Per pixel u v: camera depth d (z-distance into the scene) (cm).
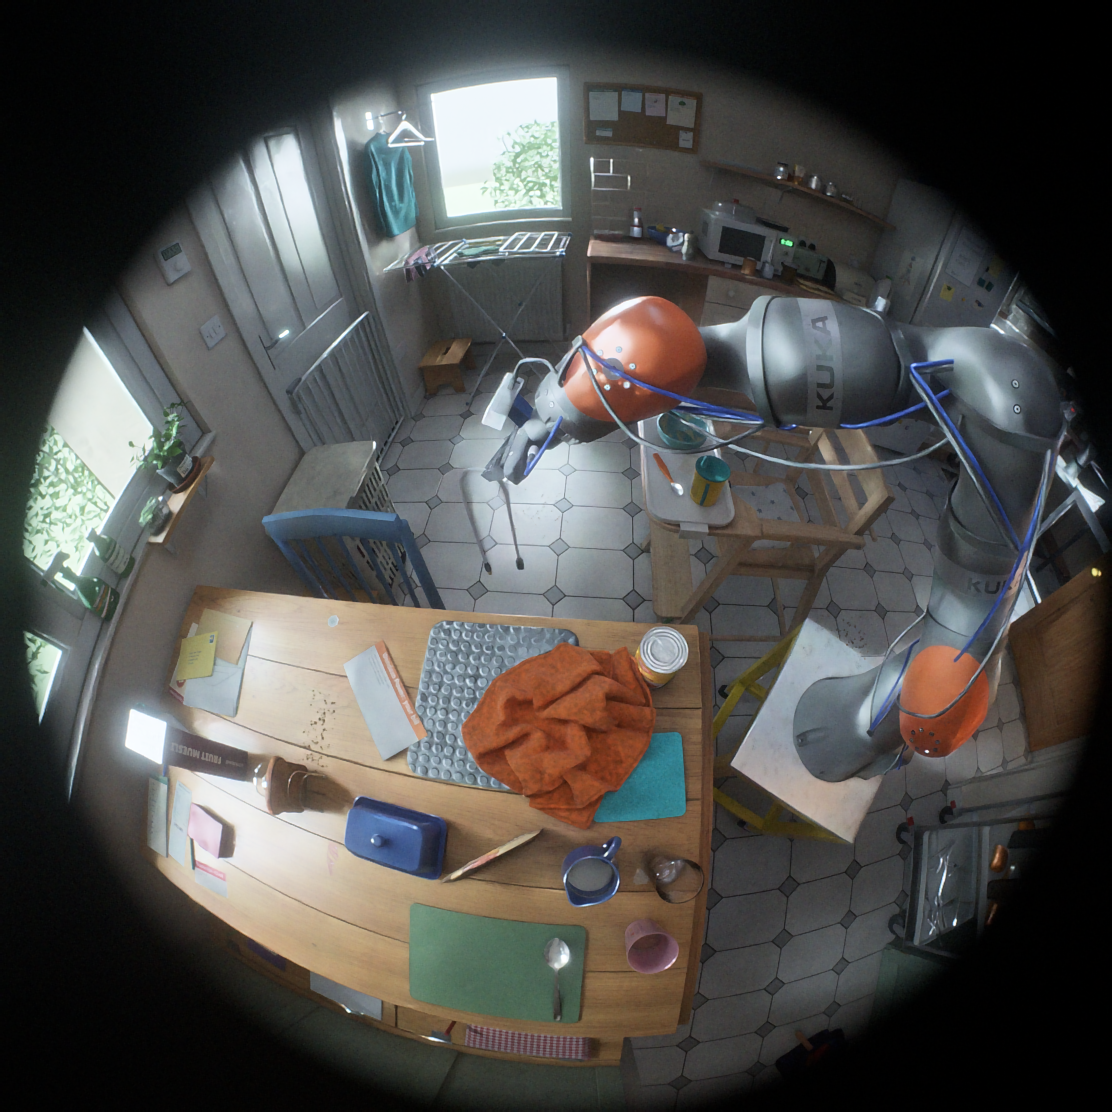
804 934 88.2
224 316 69.3
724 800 102.5
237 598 76.7
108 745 43.0
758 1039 64.1
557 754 57.8
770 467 197.6
